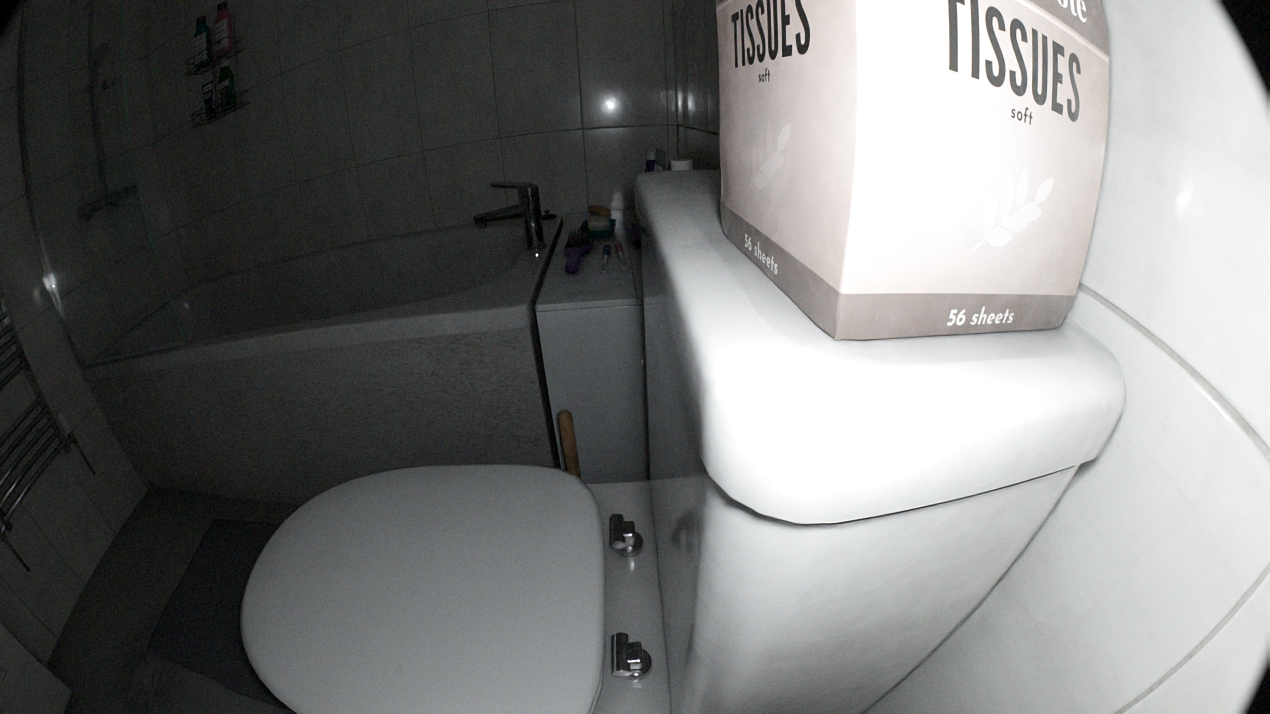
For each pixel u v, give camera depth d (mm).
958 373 97
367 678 323
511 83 1141
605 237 1085
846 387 96
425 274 1373
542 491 532
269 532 991
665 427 283
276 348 780
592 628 383
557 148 1257
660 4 1023
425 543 463
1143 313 93
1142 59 56
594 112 1202
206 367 808
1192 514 63
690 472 175
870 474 92
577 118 1210
